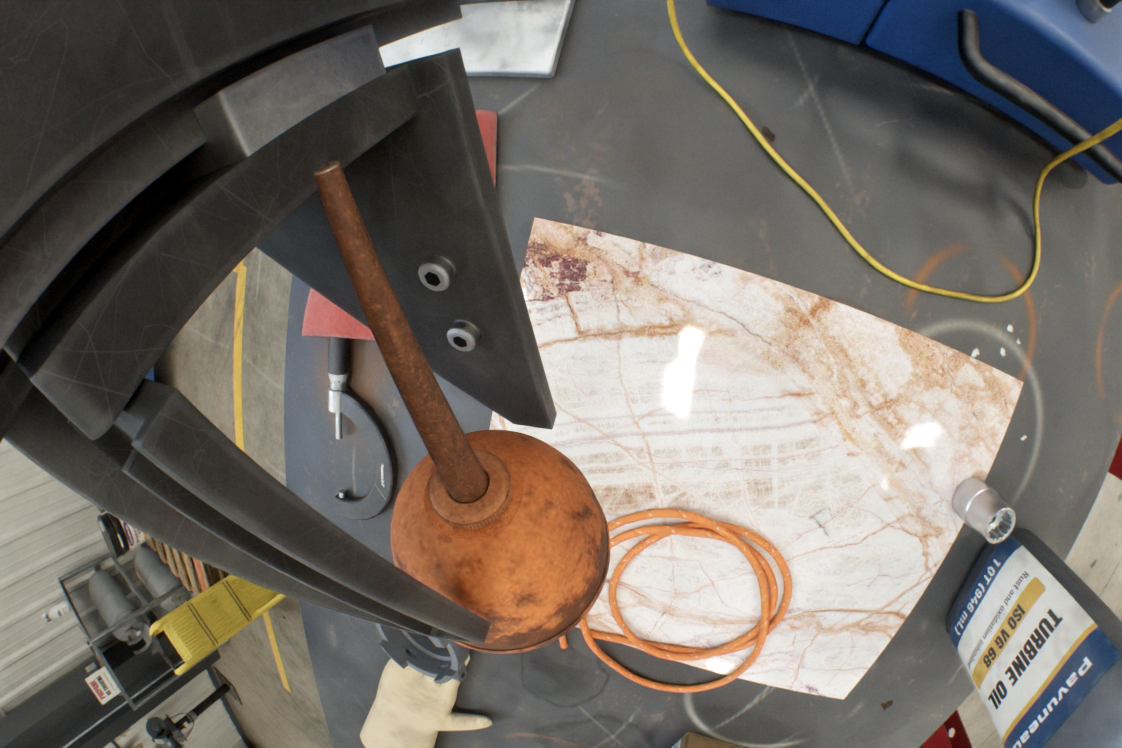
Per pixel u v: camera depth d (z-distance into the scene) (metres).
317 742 2.481
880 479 0.246
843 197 0.221
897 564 0.252
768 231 0.239
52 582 1.340
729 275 0.249
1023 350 0.201
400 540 0.086
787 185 0.230
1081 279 0.174
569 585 0.088
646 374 0.275
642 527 0.291
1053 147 0.161
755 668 0.298
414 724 0.394
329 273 0.078
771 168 0.230
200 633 1.343
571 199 0.266
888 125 0.202
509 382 0.093
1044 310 0.191
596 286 0.272
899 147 0.203
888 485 0.245
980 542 0.232
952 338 0.218
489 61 0.248
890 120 0.201
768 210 0.236
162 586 1.992
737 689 0.308
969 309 0.210
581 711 0.358
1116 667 0.074
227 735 3.061
